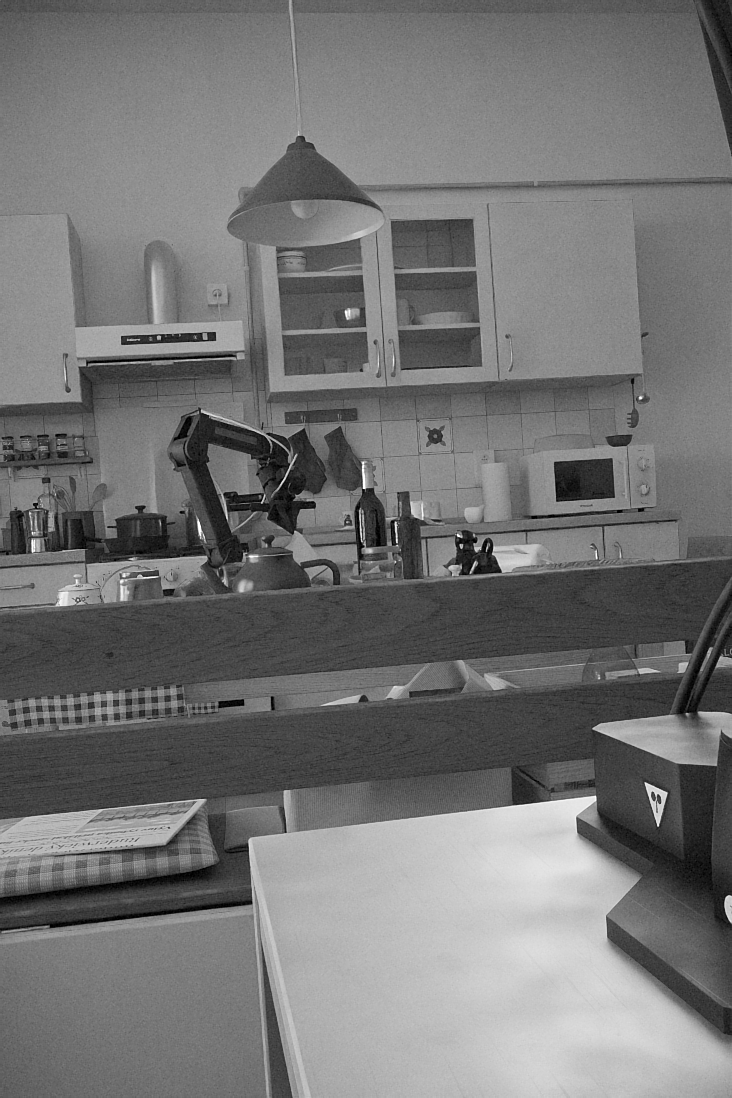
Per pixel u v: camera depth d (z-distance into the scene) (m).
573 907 0.454
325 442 4.334
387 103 4.352
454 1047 0.341
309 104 4.307
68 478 4.190
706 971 0.364
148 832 1.444
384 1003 0.376
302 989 0.392
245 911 1.338
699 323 4.565
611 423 4.508
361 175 4.343
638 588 1.320
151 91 4.216
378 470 4.368
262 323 4.172
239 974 1.328
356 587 1.266
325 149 4.319
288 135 4.297
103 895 1.365
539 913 0.450
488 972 0.395
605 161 4.491
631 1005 0.361
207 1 4.153
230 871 1.427
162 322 4.046
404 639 1.284
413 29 4.362
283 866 0.536
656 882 0.453
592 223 4.136
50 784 1.244
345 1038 0.352
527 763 1.332
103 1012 1.305
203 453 2.397
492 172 4.421
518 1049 0.337
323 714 1.282
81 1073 1.303
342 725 1.288
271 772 1.283
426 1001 0.375
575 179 4.474
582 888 0.476
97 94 4.186
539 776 1.496
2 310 3.824
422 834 0.575
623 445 4.183
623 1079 0.315
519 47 4.428
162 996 1.315
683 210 4.545
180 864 1.392
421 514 4.059
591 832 0.541
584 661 1.890
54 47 4.159
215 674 1.255
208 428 2.427
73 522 3.742
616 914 0.420
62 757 1.241
